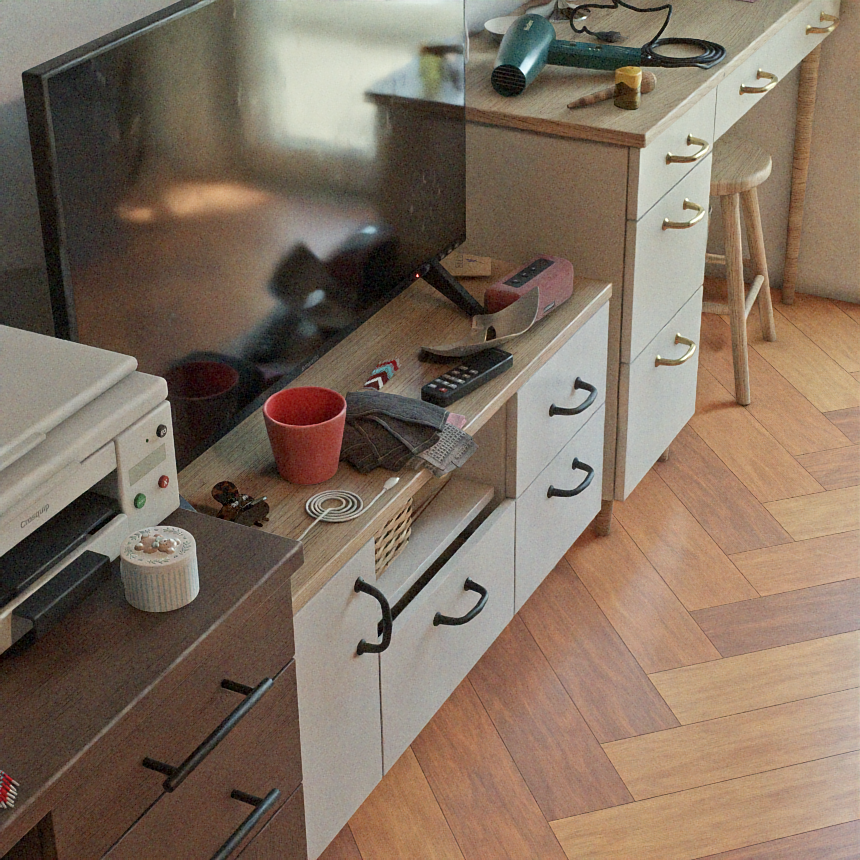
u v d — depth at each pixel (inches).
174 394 84.85
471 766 102.67
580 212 111.97
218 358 87.70
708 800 99.88
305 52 88.80
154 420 68.18
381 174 98.88
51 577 63.99
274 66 86.49
